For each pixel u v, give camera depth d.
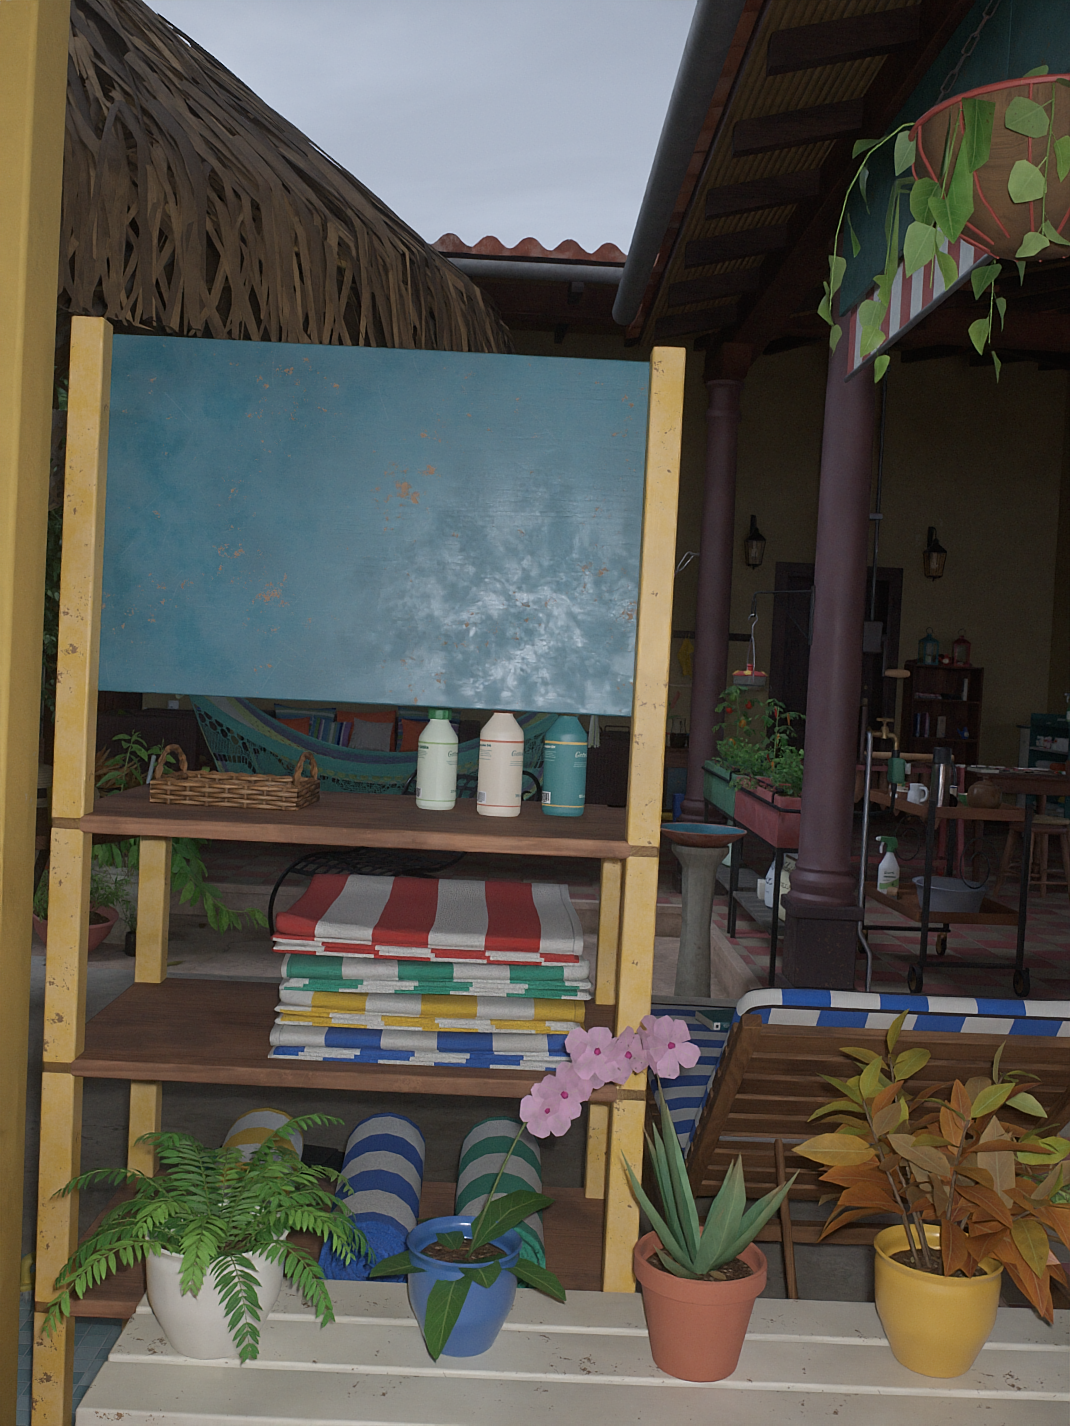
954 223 1.348
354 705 11.756
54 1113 1.601
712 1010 3.359
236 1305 1.228
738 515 11.743
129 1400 1.260
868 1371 1.383
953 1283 1.344
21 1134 1.680
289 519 1.621
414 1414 1.263
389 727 11.318
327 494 1.621
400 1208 1.706
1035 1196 1.332
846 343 4.819
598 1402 1.300
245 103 3.073
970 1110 1.345
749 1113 2.090
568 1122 1.406
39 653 1.663
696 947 5.169
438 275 3.006
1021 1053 1.902
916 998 1.876
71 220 2.320
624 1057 1.415
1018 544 11.782
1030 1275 1.300
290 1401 1.274
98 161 2.350
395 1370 1.345
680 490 11.730
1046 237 1.451
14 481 1.559
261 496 1.620
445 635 1.628
